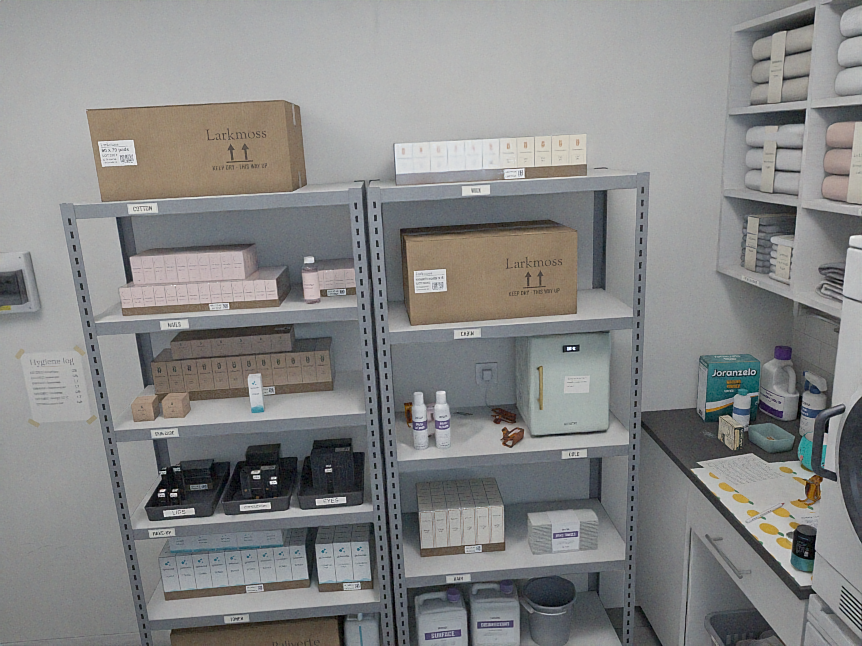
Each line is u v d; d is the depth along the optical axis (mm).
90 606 2717
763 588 1784
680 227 2467
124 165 1939
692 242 2484
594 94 2329
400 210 2390
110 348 2453
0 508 2586
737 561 1916
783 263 2149
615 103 2341
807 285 2036
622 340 2565
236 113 1916
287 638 2368
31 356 2442
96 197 2316
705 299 2544
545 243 2090
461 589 2802
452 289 2098
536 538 2355
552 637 2504
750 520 1860
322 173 2341
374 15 2223
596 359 2215
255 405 2165
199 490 2400
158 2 2174
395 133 2322
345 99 2284
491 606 2476
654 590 2584
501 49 2274
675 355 2594
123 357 2465
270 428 2121
